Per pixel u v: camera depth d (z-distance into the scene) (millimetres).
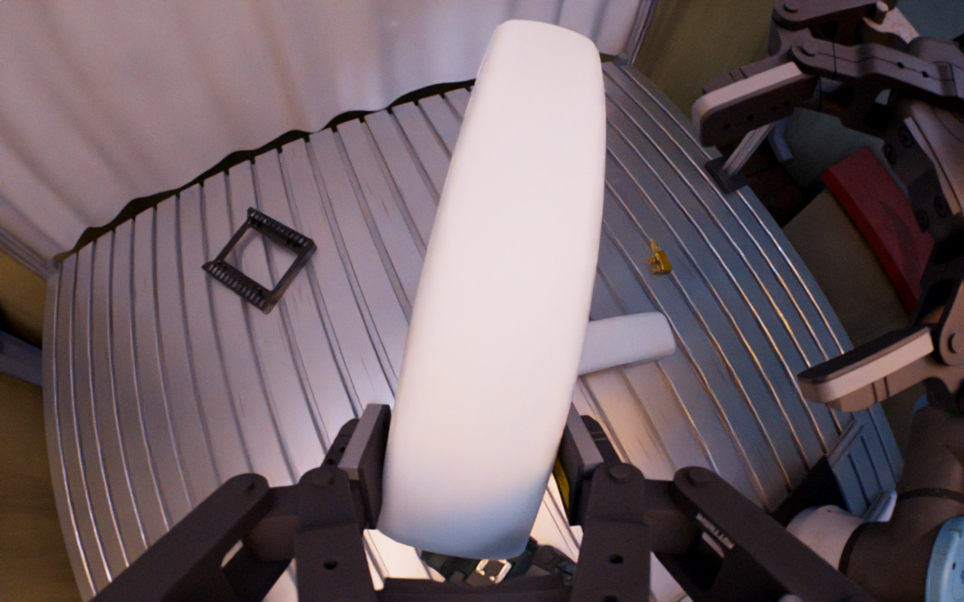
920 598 114
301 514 67
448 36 502
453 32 497
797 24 81
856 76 70
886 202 976
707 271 461
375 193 477
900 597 133
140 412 340
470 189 105
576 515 92
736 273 464
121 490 297
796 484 347
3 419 442
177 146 420
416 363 99
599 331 361
